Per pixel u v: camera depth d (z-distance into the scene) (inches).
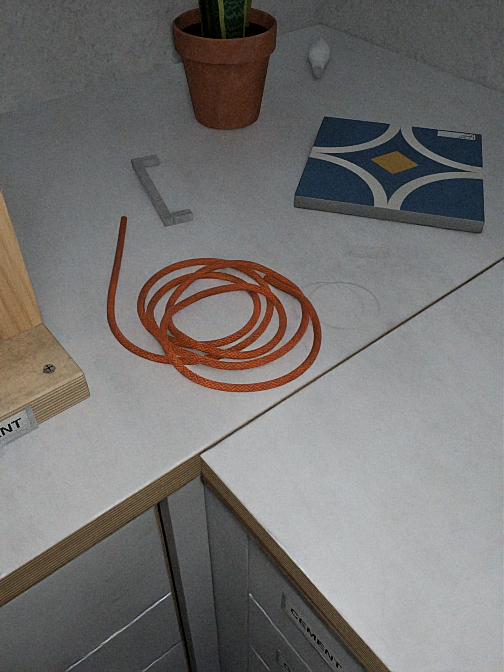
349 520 16.10
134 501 16.90
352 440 17.92
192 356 19.61
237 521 18.95
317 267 23.74
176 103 34.22
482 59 35.64
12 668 18.64
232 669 30.61
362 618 14.31
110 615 20.88
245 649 26.19
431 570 15.14
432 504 16.45
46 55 33.08
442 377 19.71
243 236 25.18
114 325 20.95
